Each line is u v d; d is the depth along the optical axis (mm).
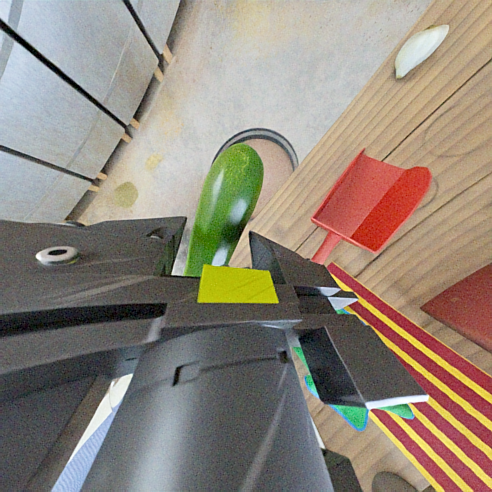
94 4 1061
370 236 278
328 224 336
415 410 311
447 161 302
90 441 431
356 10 1106
